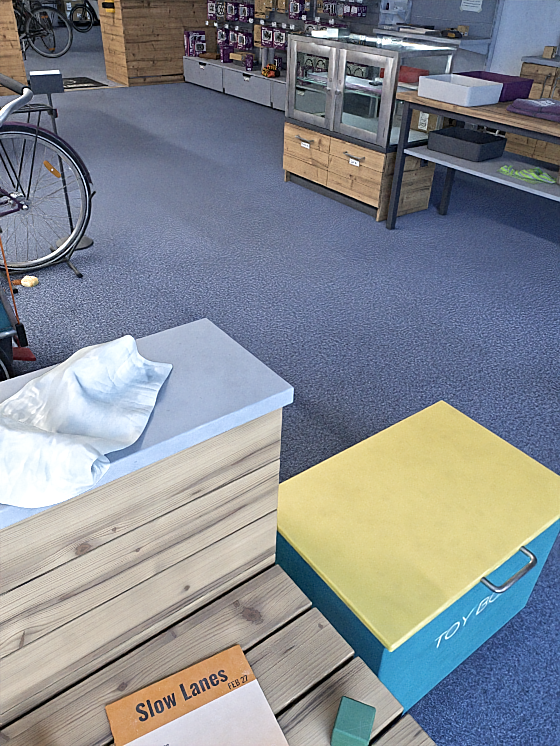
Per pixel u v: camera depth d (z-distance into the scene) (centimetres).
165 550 85.8
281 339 255.6
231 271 310.4
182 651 91.6
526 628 146.4
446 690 133.1
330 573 105.5
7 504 64.1
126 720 82.6
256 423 84.6
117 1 702.1
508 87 309.8
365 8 570.3
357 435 204.8
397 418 213.4
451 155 331.1
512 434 208.3
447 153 332.5
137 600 87.5
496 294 299.3
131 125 575.5
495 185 454.9
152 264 314.0
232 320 267.7
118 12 708.7
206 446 80.4
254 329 261.8
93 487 69.9
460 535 113.7
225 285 296.6
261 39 693.1
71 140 520.1
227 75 707.3
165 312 271.6
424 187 390.9
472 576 106.1
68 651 83.5
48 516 69.4
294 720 83.9
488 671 137.0
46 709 83.9
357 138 368.4
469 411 218.3
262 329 262.1
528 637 144.5
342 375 234.7
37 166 452.3
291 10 641.7
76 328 257.0
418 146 368.1
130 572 83.4
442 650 119.8
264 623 96.1
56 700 84.9
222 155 497.5
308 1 615.8
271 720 83.3
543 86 426.1
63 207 380.4
